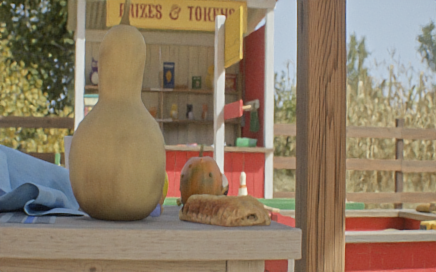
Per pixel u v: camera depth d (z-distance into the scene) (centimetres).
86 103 900.4
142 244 110.4
